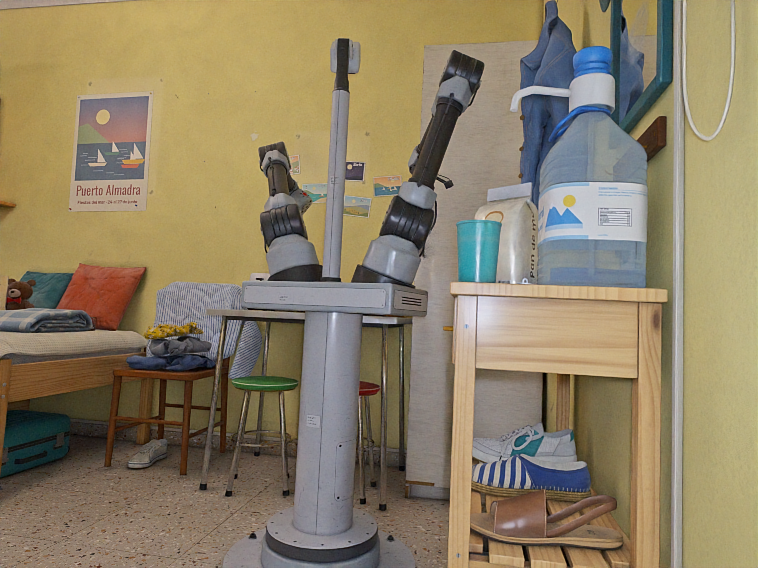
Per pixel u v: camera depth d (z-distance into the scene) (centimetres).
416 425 215.1
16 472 220.9
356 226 273.9
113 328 271.4
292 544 135.9
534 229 102.6
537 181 148.0
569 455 128.6
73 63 313.0
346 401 146.3
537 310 81.8
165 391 271.4
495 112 219.8
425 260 220.0
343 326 146.7
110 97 306.3
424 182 145.5
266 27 292.4
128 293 281.3
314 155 281.2
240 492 212.8
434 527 186.5
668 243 81.9
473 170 219.5
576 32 169.2
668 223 82.2
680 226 76.0
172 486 216.1
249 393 216.0
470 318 83.1
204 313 272.0
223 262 285.5
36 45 318.7
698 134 63.6
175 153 296.1
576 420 147.9
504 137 218.3
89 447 268.4
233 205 287.2
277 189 175.9
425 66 226.8
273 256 158.5
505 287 81.4
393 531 181.3
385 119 275.8
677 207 76.4
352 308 137.0
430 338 217.0
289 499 207.5
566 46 144.0
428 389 215.4
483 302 83.4
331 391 144.7
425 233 144.0
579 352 80.2
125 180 300.1
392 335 265.9
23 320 220.0
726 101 60.0
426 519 193.6
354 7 284.0
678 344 74.8
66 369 224.6
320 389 144.8
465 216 218.5
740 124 60.6
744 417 57.4
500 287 81.5
